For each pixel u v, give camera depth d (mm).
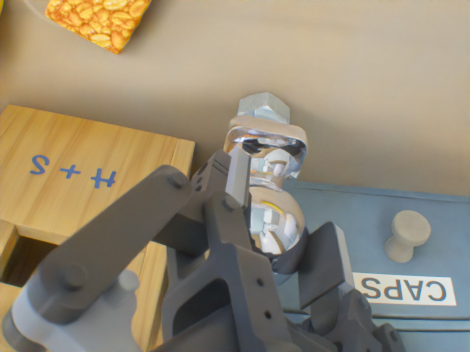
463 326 201
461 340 195
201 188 136
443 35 186
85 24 184
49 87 232
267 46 203
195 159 266
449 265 227
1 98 241
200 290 107
